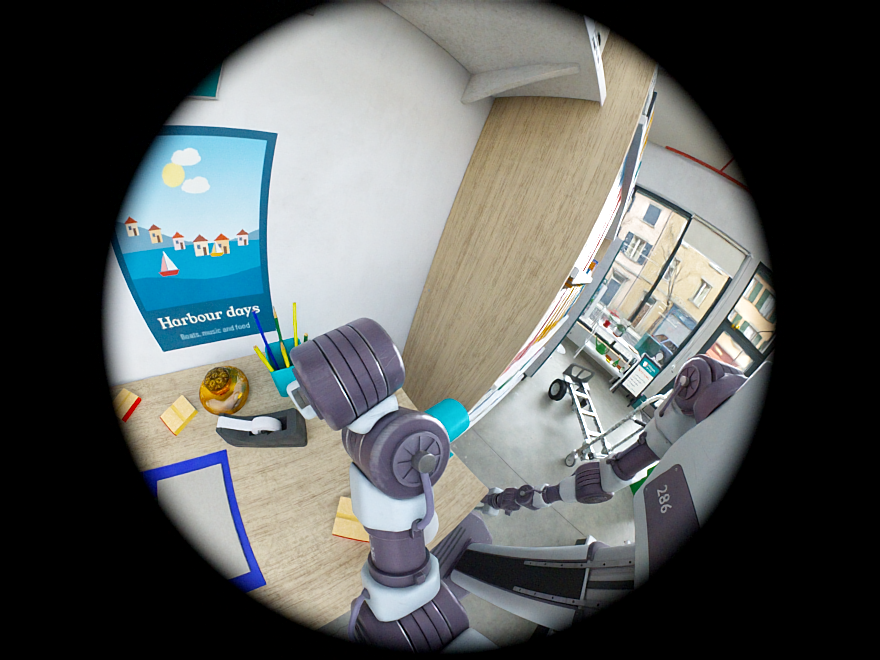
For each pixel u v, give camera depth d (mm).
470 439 1271
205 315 228
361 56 137
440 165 395
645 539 66
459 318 559
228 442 174
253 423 208
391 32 119
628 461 219
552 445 1366
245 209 202
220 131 102
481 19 91
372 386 120
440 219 514
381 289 541
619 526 684
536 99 250
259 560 82
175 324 180
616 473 230
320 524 167
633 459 210
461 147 387
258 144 154
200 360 248
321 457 260
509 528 743
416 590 64
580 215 284
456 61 206
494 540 673
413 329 729
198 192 129
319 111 178
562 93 198
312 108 168
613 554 128
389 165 327
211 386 196
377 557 83
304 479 215
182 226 133
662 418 175
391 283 552
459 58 195
